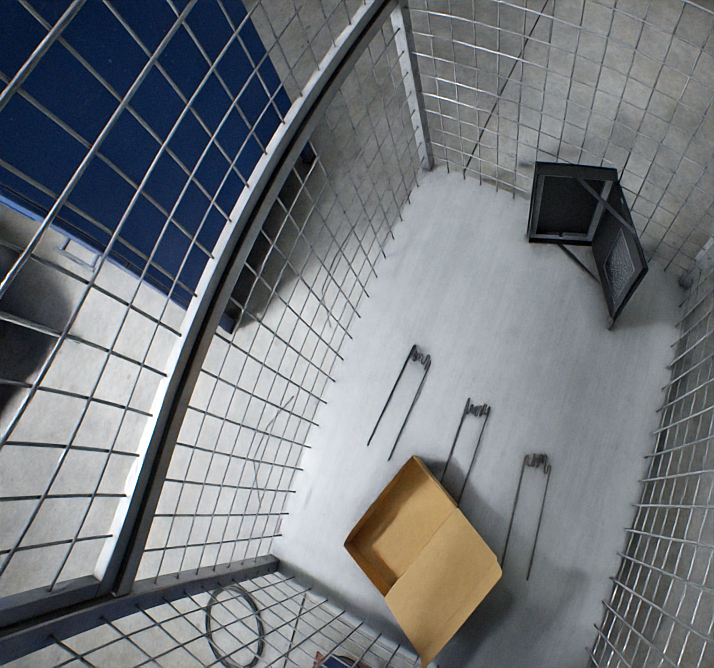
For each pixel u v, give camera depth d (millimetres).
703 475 1076
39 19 231
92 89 570
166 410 437
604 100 1326
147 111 659
